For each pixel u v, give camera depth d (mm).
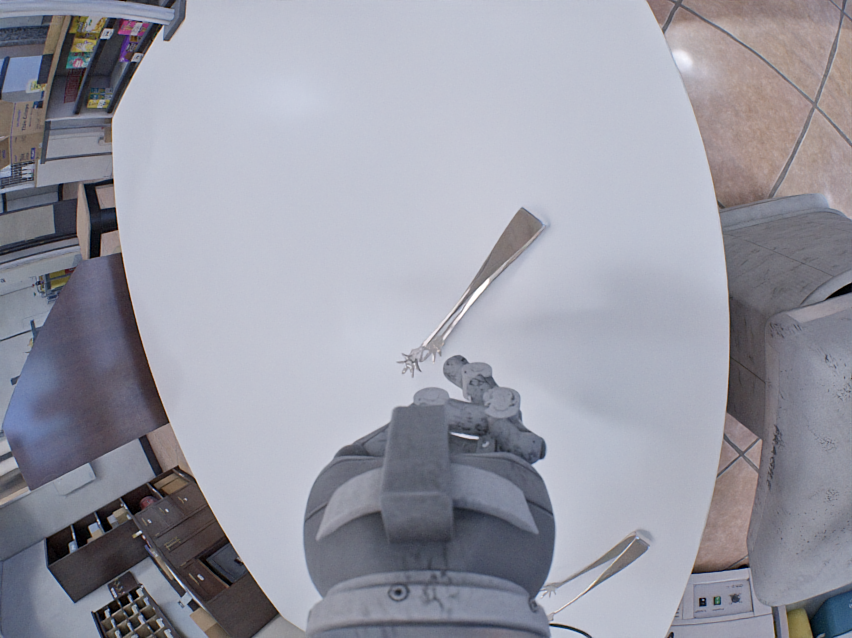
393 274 252
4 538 1559
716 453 169
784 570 145
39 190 4449
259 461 440
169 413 618
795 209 407
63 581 1364
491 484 84
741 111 537
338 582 69
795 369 158
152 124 399
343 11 210
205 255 375
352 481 88
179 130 357
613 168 166
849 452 109
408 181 227
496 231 208
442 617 51
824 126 403
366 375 290
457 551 67
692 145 139
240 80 281
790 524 148
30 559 1656
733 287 339
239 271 345
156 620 1298
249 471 470
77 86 1163
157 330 529
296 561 504
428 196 223
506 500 81
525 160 188
